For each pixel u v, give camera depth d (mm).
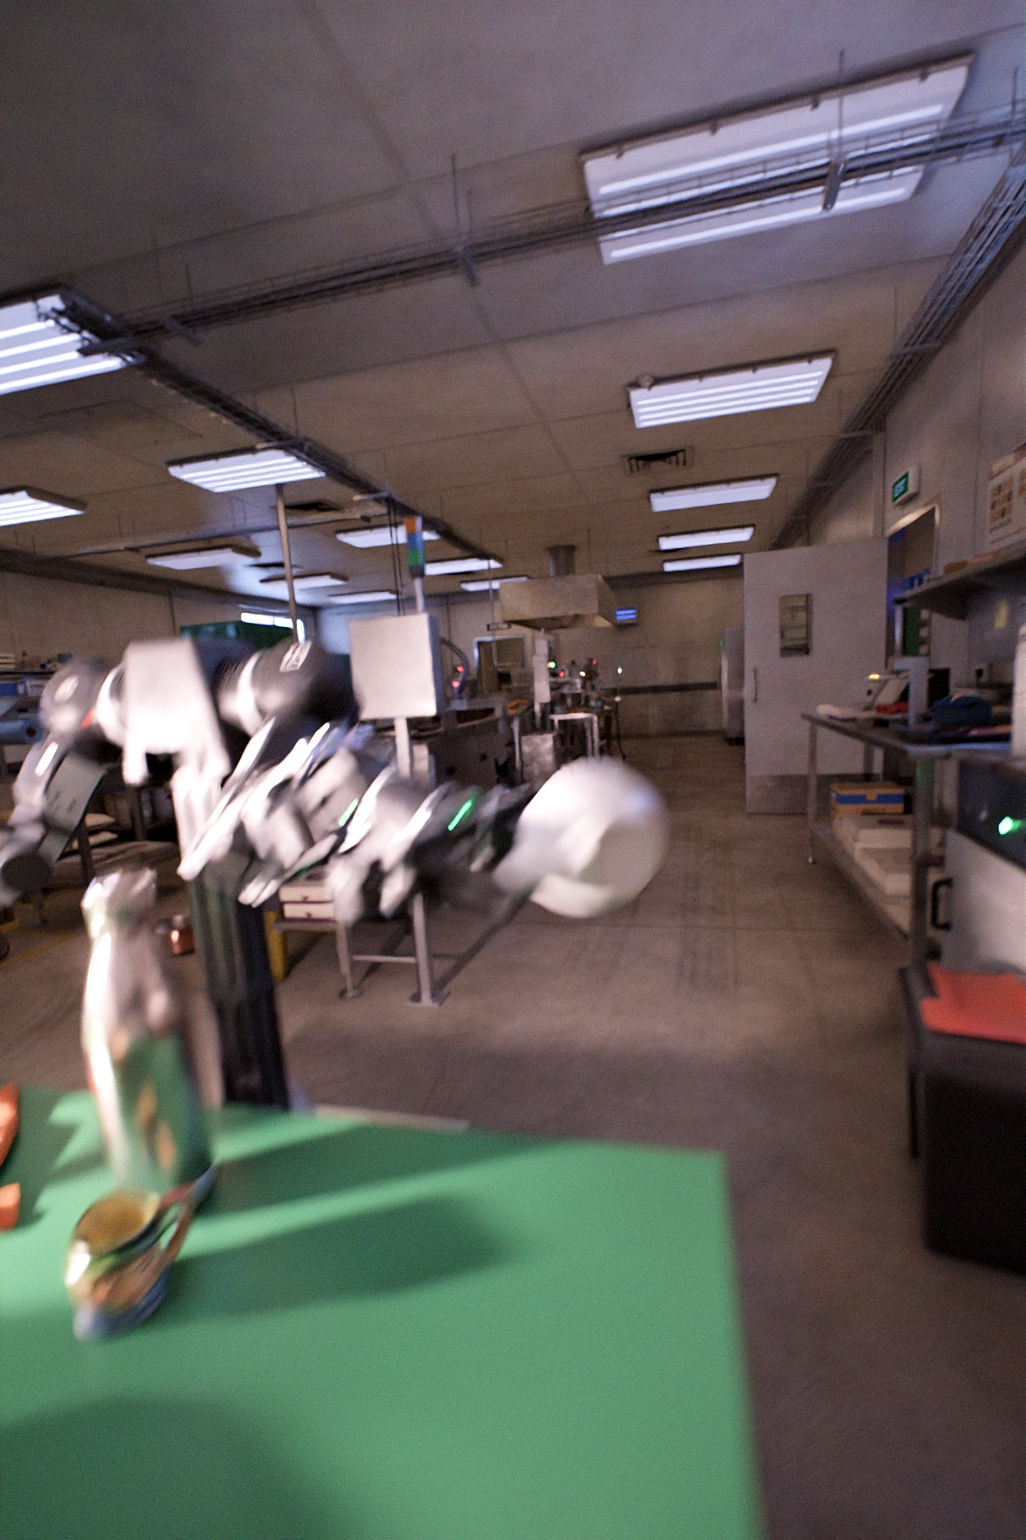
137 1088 535
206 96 2025
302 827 556
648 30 1907
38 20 1772
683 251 2915
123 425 4319
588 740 5870
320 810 535
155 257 2623
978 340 3298
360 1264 514
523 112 2154
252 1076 866
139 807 4413
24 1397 430
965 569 2716
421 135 2218
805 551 4977
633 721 12503
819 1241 1358
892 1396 1063
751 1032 2155
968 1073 1186
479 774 4187
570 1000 2449
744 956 2730
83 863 3583
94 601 8567
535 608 8355
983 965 1769
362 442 4889
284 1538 349
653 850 432
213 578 9824
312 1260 520
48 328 3039
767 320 3538
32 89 1967
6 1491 378
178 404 4076
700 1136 1687
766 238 2863
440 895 421
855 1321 1188
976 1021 1217
